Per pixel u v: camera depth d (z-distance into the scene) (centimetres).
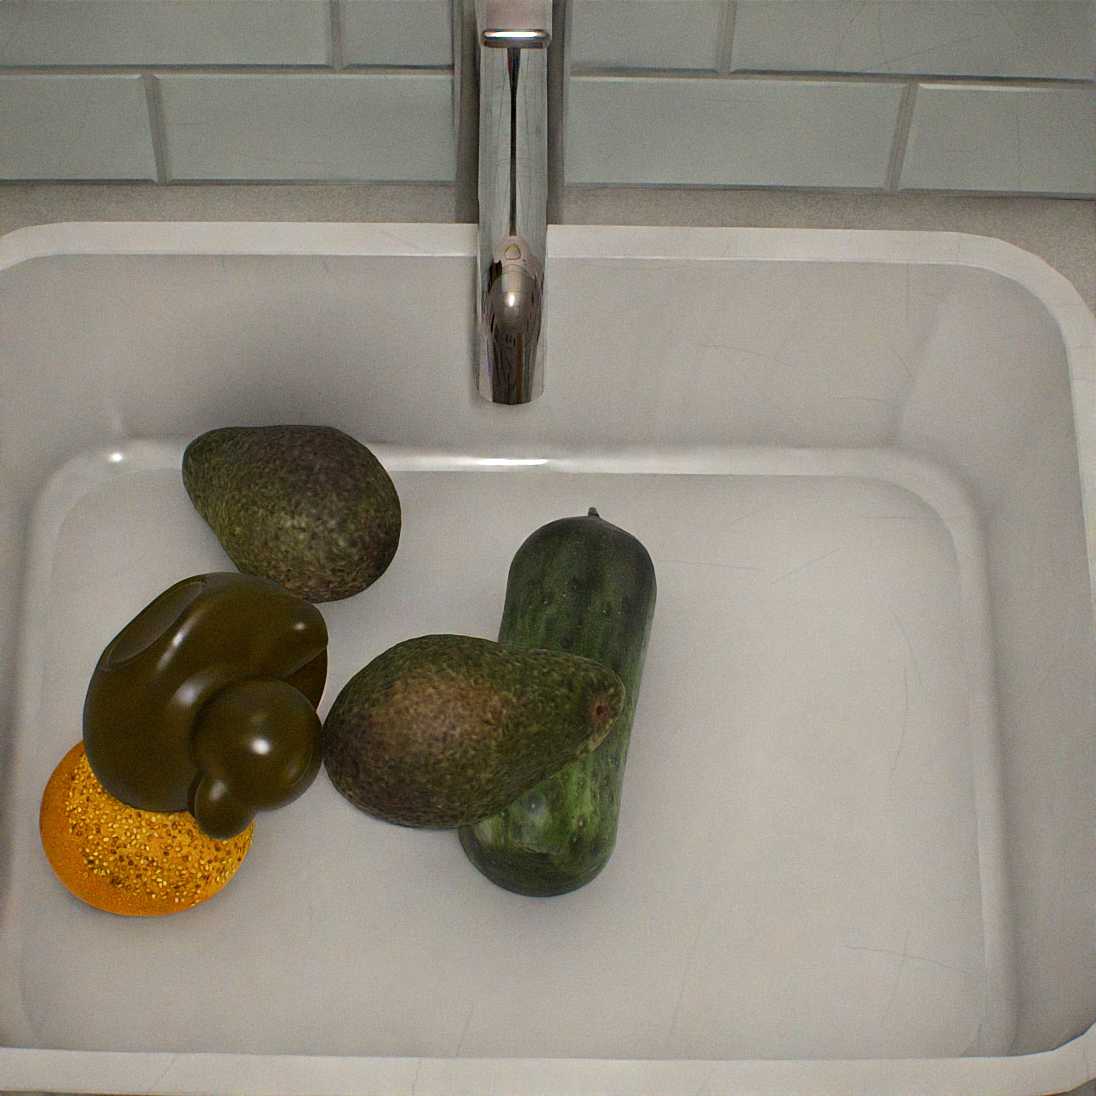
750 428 110.7
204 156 117.6
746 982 101.5
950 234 104.3
